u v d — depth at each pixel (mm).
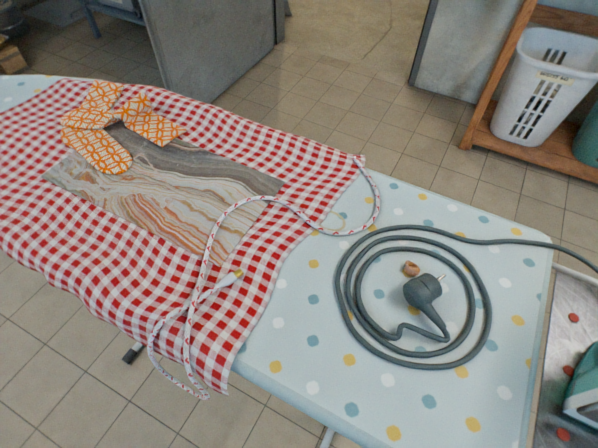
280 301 494
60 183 613
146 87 770
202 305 487
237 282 509
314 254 540
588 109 1988
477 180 1865
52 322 1388
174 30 1748
